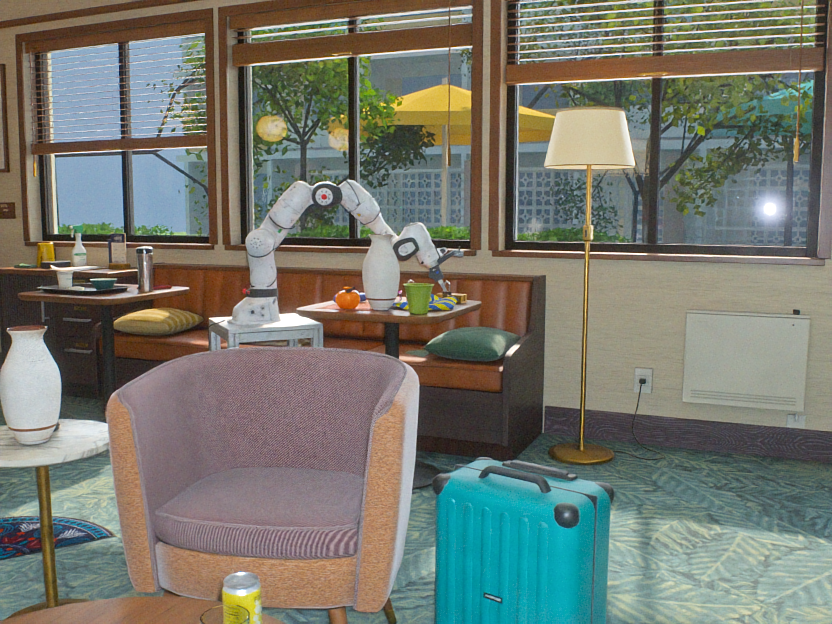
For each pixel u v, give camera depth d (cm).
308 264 470.7
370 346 427.2
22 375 203.8
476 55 416.8
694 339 383.7
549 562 172.7
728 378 379.7
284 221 339.5
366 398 221.8
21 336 205.4
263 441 229.7
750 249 387.0
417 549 279.3
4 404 205.7
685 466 369.5
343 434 225.8
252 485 209.3
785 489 337.5
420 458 382.6
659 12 391.1
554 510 171.4
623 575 258.6
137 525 193.3
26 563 264.5
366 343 432.9
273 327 331.8
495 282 413.2
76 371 494.2
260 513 190.6
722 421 391.4
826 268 365.9
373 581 185.5
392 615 227.3
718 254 393.0
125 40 504.9
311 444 228.4
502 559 179.7
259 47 470.8
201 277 483.2
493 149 419.0
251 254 337.2
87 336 487.4
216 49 478.7
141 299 390.7
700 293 388.8
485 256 428.7
